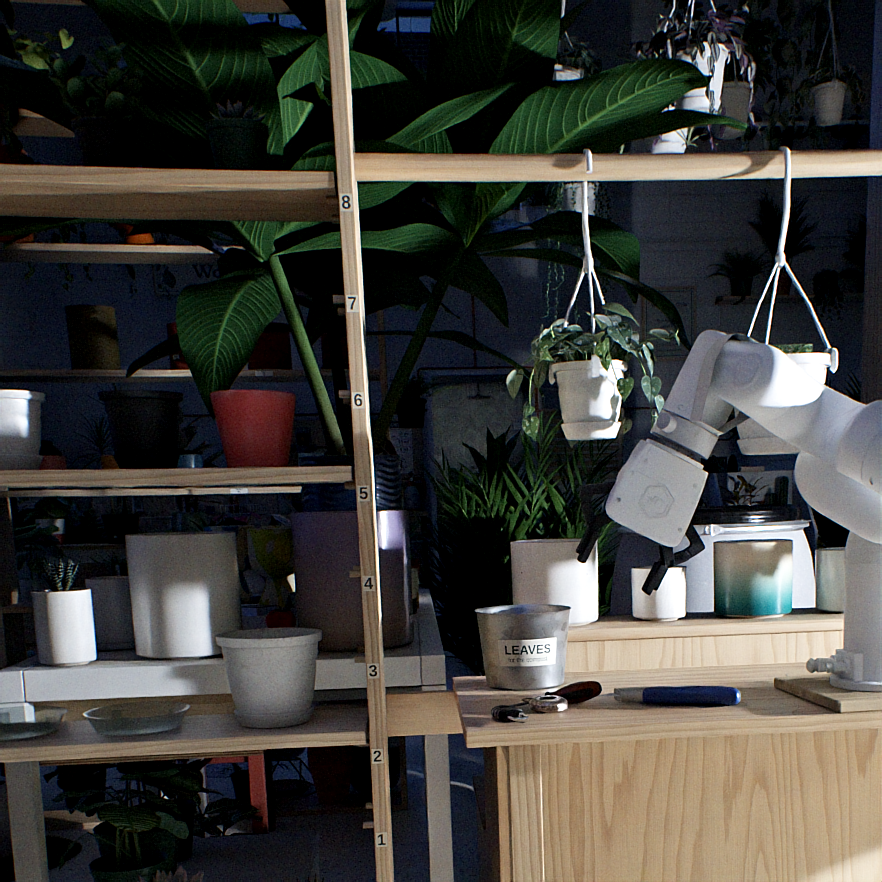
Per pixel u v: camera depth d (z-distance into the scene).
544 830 1.917
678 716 1.448
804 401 1.382
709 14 2.888
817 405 1.405
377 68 1.982
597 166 1.600
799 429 1.415
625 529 2.867
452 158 1.582
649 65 1.909
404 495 9.528
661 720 1.426
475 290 2.461
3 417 1.553
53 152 9.134
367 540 1.570
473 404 9.690
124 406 1.563
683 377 1.416
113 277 9.304
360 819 3.867
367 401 1.603
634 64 1.909
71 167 1.469
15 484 1.519
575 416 1.634
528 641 1.650
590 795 1.915
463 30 2.021
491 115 2.140
